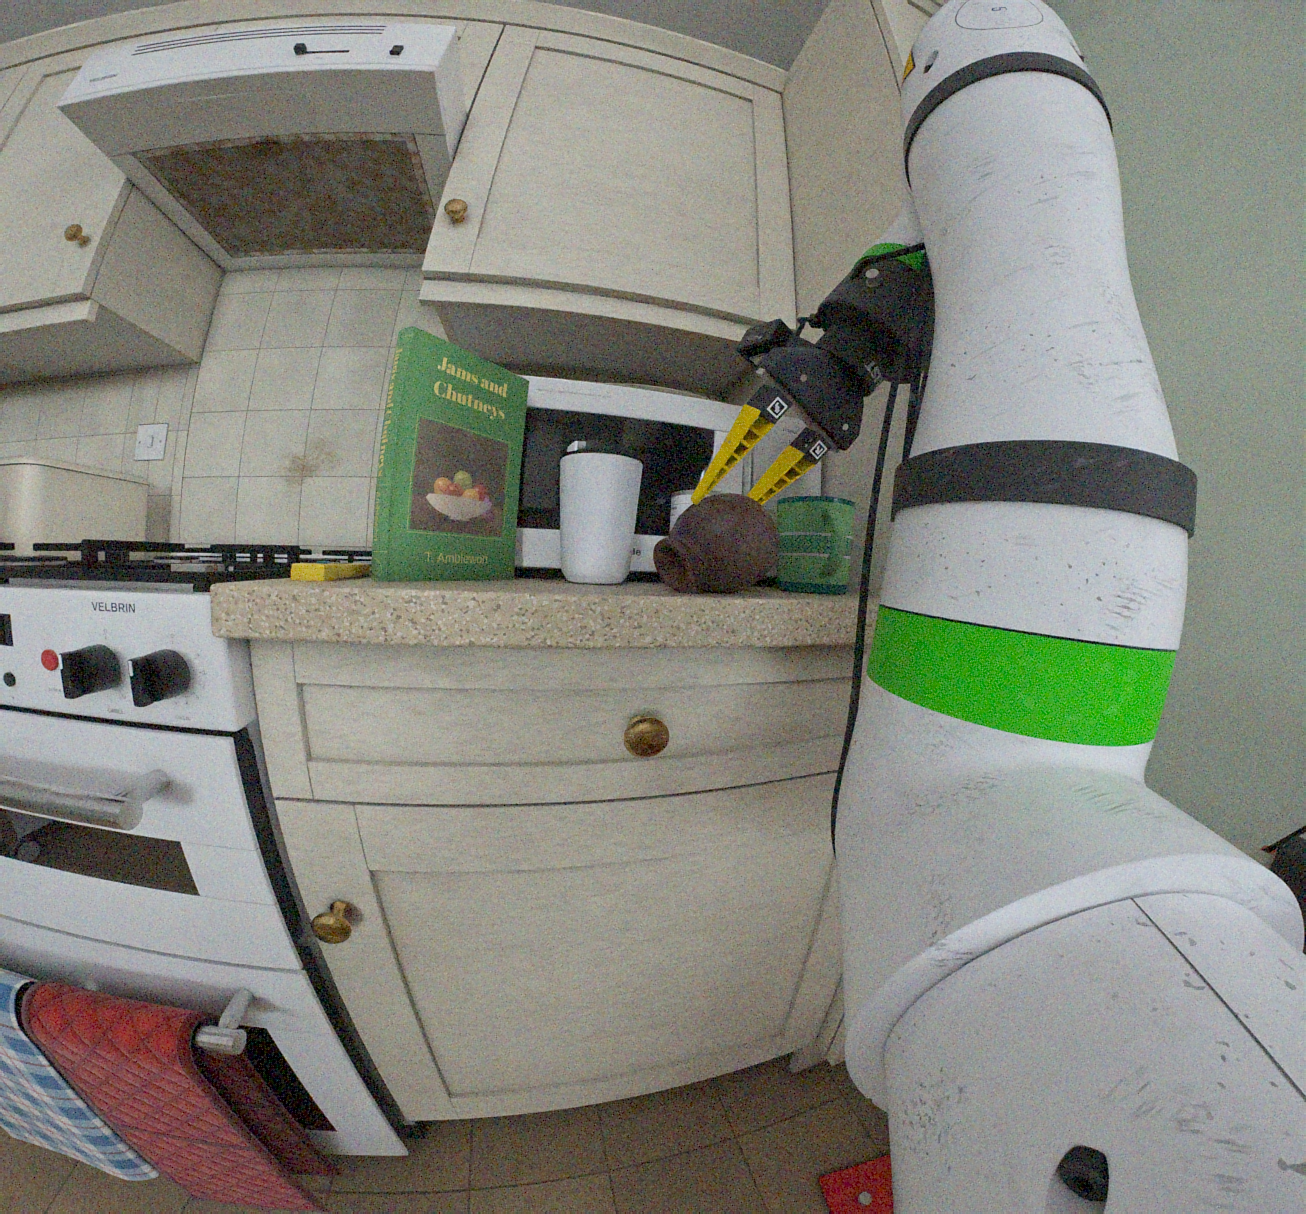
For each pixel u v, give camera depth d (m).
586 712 0.318
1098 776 0.086
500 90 0.445
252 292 0.607
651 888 0.347
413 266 0.700
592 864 0.321
